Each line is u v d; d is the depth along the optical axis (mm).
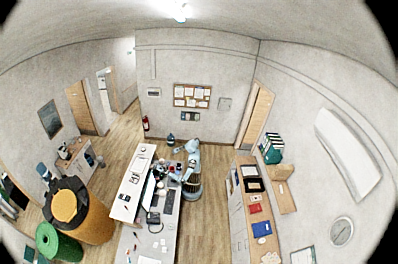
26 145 1128
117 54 3981
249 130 3605
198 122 3725
